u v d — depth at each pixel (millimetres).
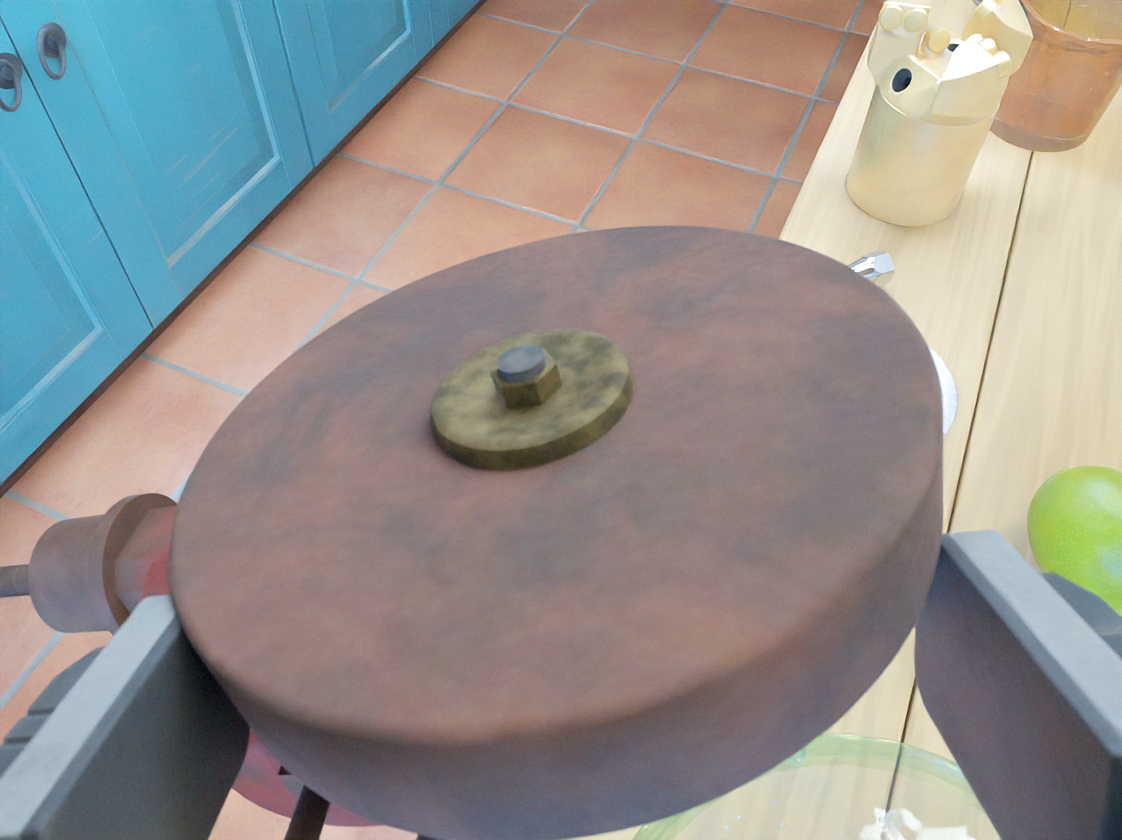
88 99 1198
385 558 92
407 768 77
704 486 89
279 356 1540
